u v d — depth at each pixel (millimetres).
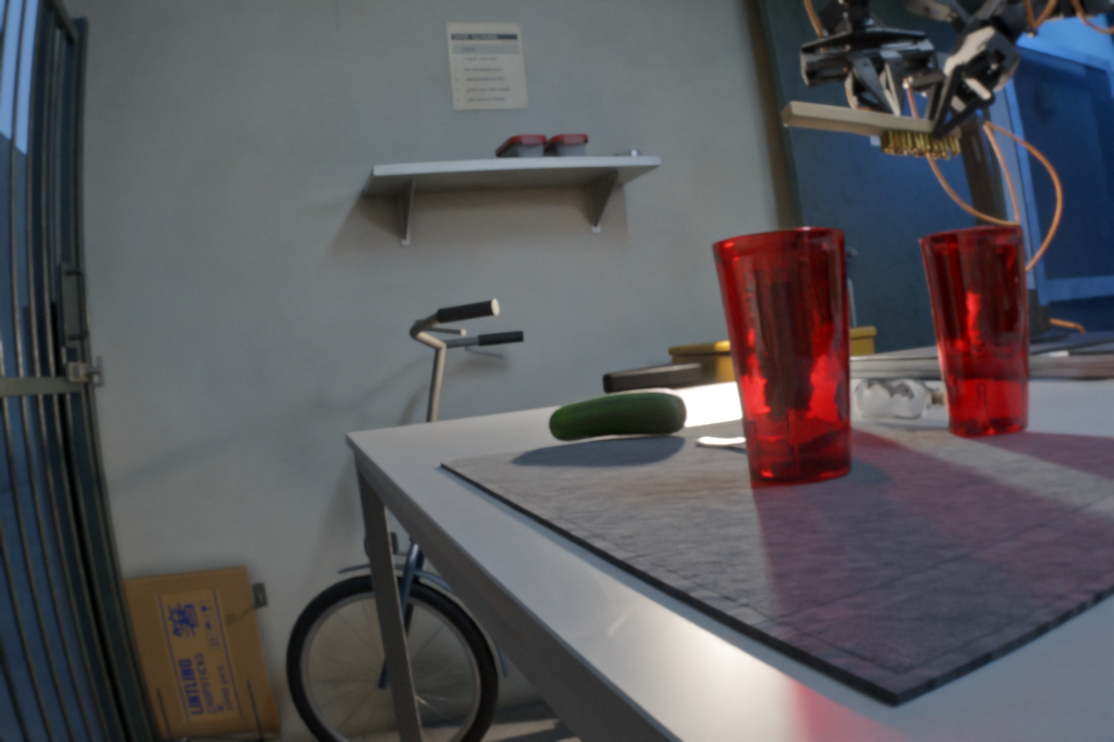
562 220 2194
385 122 2045
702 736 193
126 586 1767
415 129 2070
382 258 2040
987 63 681
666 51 2309
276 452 1947
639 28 2283
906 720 179
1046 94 2803
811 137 2270
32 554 4457
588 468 657
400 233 2055
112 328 1817
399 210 2052
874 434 644
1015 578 252
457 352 2098
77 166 1633
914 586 268
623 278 2248
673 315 2294
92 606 1648
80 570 1411
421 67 2076
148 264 1848
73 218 1609
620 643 270
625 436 849
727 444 677
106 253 1812
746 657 242
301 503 1964
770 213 2408
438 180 1937
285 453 1954
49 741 1008
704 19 2355
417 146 2071
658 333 2278
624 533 418
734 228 2365
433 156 2085
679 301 2301
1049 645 199
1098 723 148
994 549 289
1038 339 1047
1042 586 237
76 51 1592
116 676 1515
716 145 2353
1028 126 2853
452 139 2101
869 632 234
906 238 2412
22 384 1183
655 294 2278
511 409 2141
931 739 166
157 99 1852
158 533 1843
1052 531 294
